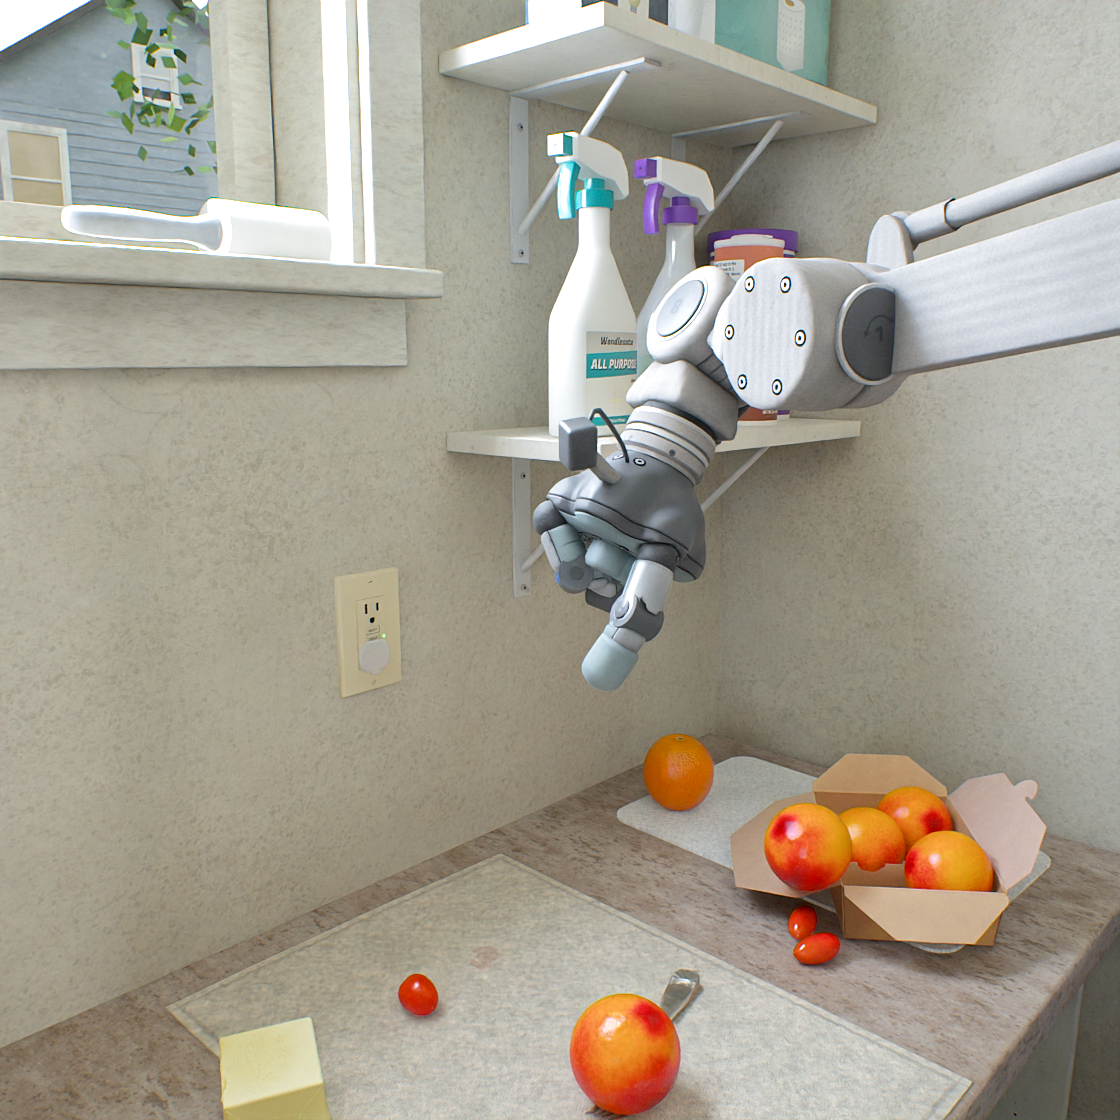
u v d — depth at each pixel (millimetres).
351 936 898
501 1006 800
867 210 1152
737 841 1023
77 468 737
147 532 782
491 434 961
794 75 986
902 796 1015
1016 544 1091
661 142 1159
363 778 969
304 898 937
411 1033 768
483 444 951
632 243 1147
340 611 918
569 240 1073
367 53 849
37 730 741
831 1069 727
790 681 1314
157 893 828
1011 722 1122
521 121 997
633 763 1281
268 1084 647
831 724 1281
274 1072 658
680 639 1319
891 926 844
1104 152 479
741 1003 804
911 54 1091
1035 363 1051
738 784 1220
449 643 1026
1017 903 954
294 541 879
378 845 994
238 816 875
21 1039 760
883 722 1230
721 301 624
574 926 915
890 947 884
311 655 908
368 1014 790
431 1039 761
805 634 1288
